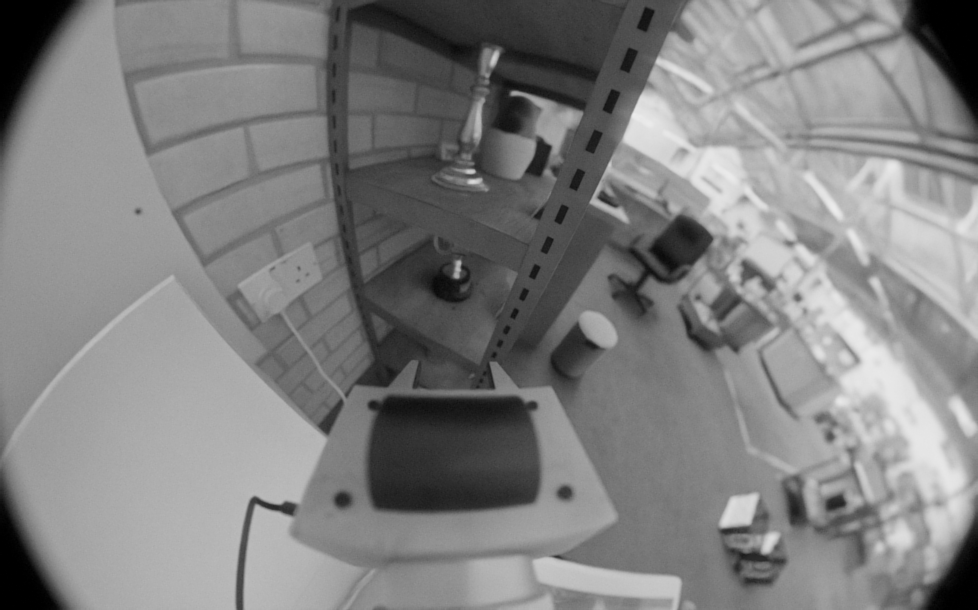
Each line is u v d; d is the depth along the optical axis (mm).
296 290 316
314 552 117
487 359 407
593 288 2076
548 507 57
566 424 93
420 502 51
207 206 130
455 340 468
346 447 67
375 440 56
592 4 89
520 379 1199
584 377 1315
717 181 6899
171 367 79
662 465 979
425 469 54
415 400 74
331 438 69
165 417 68
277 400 169
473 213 259
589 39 154
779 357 2046
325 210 308
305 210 273
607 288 2167
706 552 583
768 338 2526
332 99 187
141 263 71
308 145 214
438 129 442
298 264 298
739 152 5338
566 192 183
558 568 163
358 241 427
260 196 191
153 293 61
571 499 60
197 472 81
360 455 66
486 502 55
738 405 1513
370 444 55
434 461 56
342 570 116
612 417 1157
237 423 128
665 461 1000
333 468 58
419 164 385
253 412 145
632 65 92
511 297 292
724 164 6247
